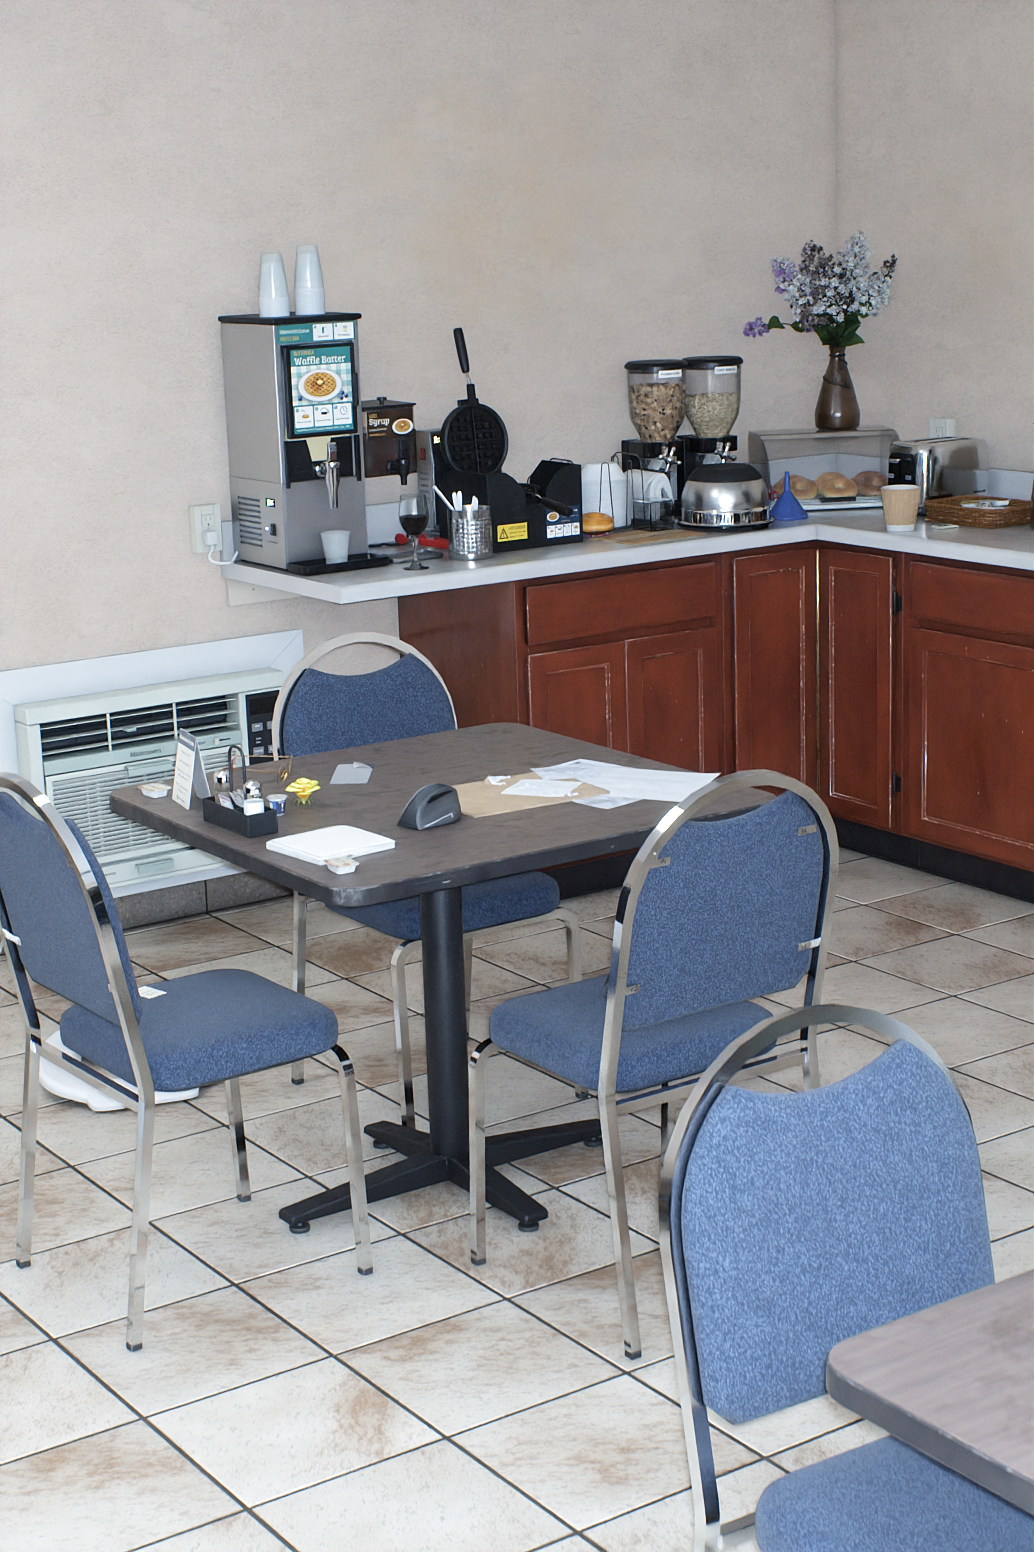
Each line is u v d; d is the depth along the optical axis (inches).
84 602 237.91
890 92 272.17
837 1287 103.94
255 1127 192.68
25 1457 143.07
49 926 157.39
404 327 252.82
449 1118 177.42
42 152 227.73
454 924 174.44
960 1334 89.78
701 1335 101.12
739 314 277.15
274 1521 135.11
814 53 276.79
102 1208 178.08
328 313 237.15
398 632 258.78
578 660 244.01
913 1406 84.62
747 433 280.76
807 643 260.71
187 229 237.28
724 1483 137.52
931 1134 106.72
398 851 158.56
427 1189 179.55
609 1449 141.65
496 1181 174.78
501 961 232.30
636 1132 189.11
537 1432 143.87
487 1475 139.23
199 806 172.11
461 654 249.22
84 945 153.61
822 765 264.02
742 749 258.12
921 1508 99.03
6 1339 157.93
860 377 283.35
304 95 241.87
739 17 270.05
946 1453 82.88
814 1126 103.43
